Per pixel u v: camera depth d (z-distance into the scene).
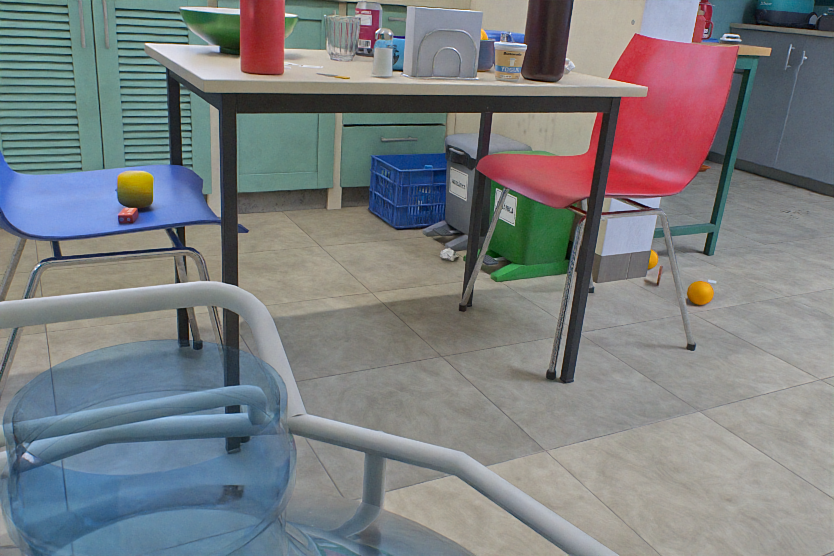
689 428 1.723
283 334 2.020
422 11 1.378
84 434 0.300
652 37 2.310
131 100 2.642
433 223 3.029
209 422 0.315
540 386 1.856
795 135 4.278
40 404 1.611
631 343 2.136
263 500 1.370
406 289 2.390
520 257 2.530
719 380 1.961
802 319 2.408
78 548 1.222
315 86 1.270
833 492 1.530
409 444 0.310
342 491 1.412
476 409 1.730
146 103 2.675
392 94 1.344
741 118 2.774
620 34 2.355
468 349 2.019
